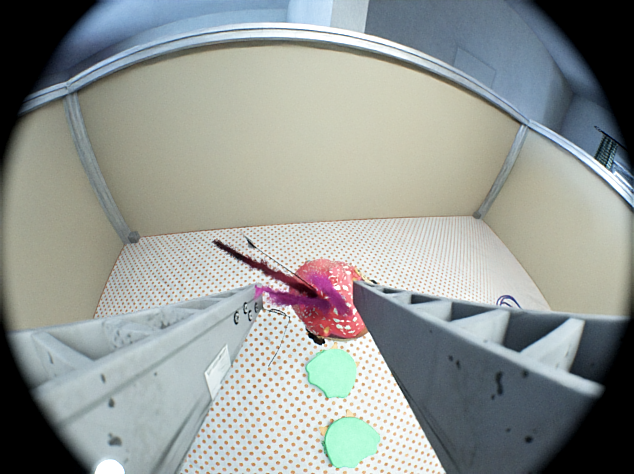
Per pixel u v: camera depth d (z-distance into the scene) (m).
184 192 0.600
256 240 0.717
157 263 0.590
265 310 0.530
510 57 0.756
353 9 0.377
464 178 0.798
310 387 0.396
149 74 0.313
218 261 0.632
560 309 0.487
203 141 0.503
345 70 0.440
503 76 0.902
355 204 0.797
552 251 0.558
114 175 0.466
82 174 0.368
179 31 1.615
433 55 0.857
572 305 0.423
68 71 1.001
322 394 0.385
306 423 0.333
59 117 0.209
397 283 0.631
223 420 0.312
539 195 0.607
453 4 0.547
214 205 0.667
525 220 0.709
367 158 0.659
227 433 0.292
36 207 0.194
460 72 0.415
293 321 0.515
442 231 0.861
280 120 0.517
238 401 0.351
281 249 0.697
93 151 0.378
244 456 0.260
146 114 0.387
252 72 0.403
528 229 0.695
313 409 0.358
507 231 0.830
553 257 0.552
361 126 0.572
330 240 0.749
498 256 0.774
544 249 0.604
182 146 0.493
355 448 0.277
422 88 0.492
